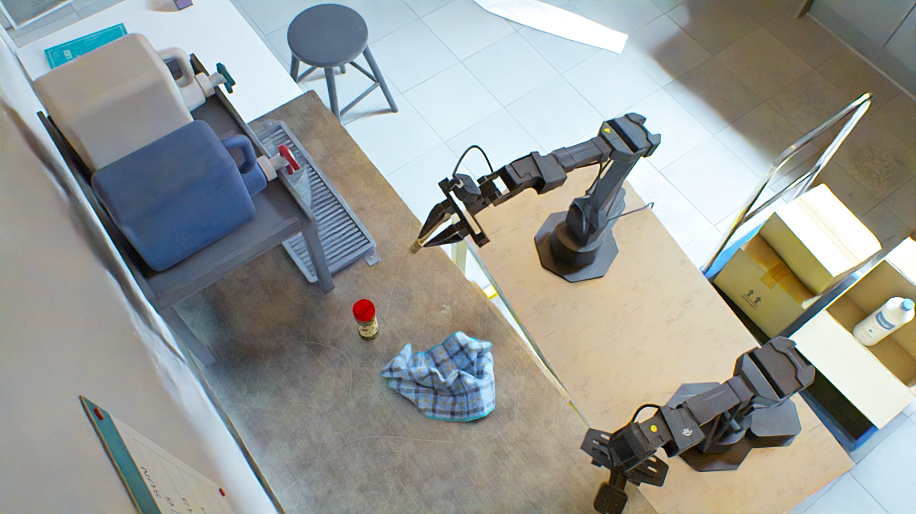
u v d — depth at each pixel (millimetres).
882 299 2356
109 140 1354
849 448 2282
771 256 2266
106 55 1325
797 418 1645
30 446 438
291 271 1685
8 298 585
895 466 2397
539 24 3243
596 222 1731
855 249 2132
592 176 1995
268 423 1525
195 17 2249
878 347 2394
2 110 1241
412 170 2893
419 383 1560
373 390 1560
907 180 2905
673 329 1796
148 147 1236
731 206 2838
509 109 3036
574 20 3254
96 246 1321
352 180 1799
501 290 1837
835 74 3146
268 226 1388
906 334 2354
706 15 3291
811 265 2152
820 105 3069
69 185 1514
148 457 690
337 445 1507
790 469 1647
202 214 1274
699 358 1763
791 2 3336
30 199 965
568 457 1502
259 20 3239
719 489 1625
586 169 2005
